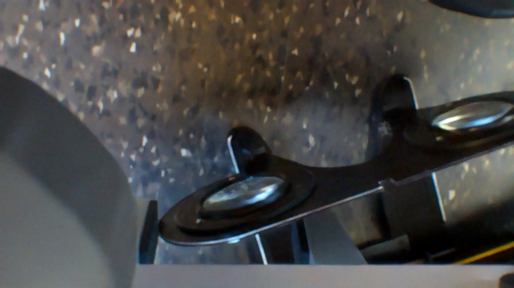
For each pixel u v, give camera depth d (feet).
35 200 0.186
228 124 0.887
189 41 0.862
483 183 0.953
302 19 0.878
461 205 0.954
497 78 0.930
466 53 0.918
